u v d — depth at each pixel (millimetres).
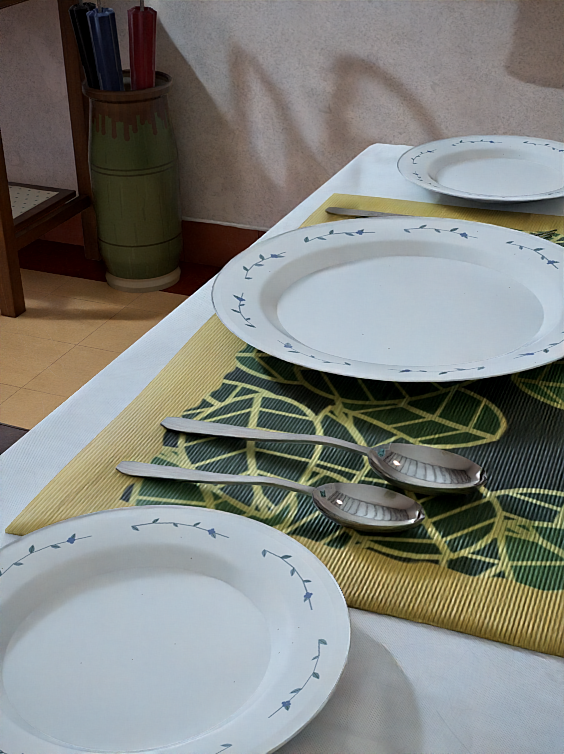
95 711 461
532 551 551
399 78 2439
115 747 443
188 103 2666
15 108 2865
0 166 2437
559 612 511
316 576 514
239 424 660
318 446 637
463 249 853
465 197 942
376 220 885
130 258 2642
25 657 489
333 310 780
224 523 551
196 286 2721
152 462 626
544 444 635
